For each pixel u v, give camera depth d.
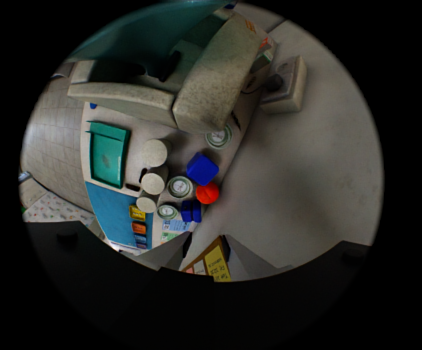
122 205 0.316
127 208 0.328
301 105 0.099
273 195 0.162
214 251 0.261
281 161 0.157
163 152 0.180
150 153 0.174
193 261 0.365
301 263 0.063
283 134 0.155
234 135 0.291
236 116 0.246
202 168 0.241
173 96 0.057
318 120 0.074
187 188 0.338
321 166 0.078
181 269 0.502
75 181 0.795
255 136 0.245
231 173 0.326
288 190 0.133
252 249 0.161
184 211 0.314
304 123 0.104
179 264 0.050
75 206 0.931
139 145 0.239
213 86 0.057
